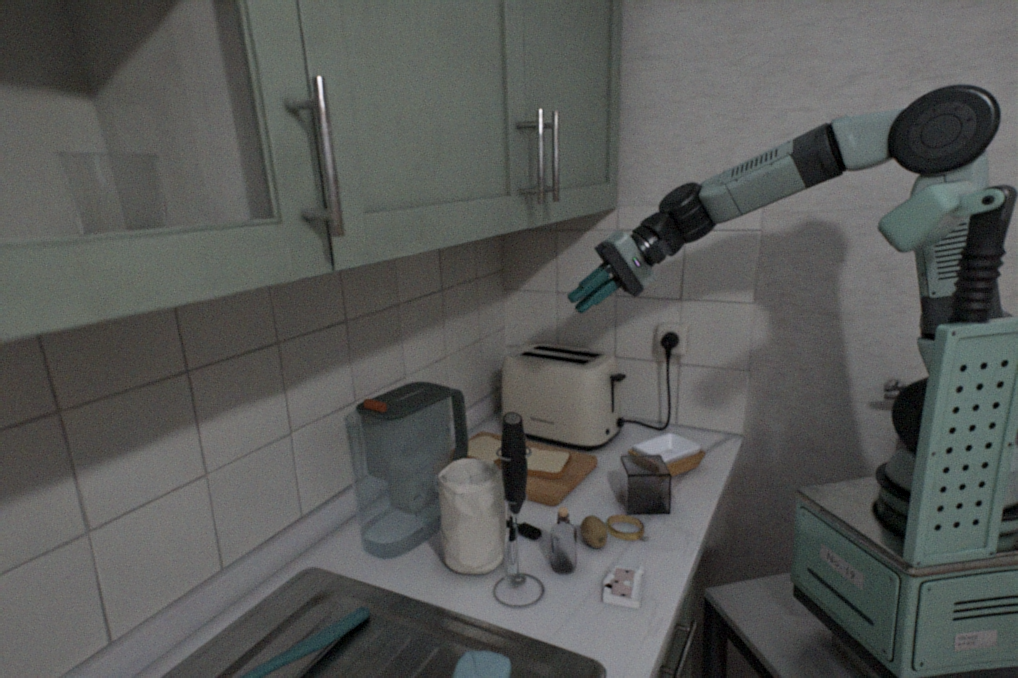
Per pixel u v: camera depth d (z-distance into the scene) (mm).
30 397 723
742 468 1502
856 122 865
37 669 772
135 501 836
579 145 1240
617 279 1042
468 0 856
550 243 1562
